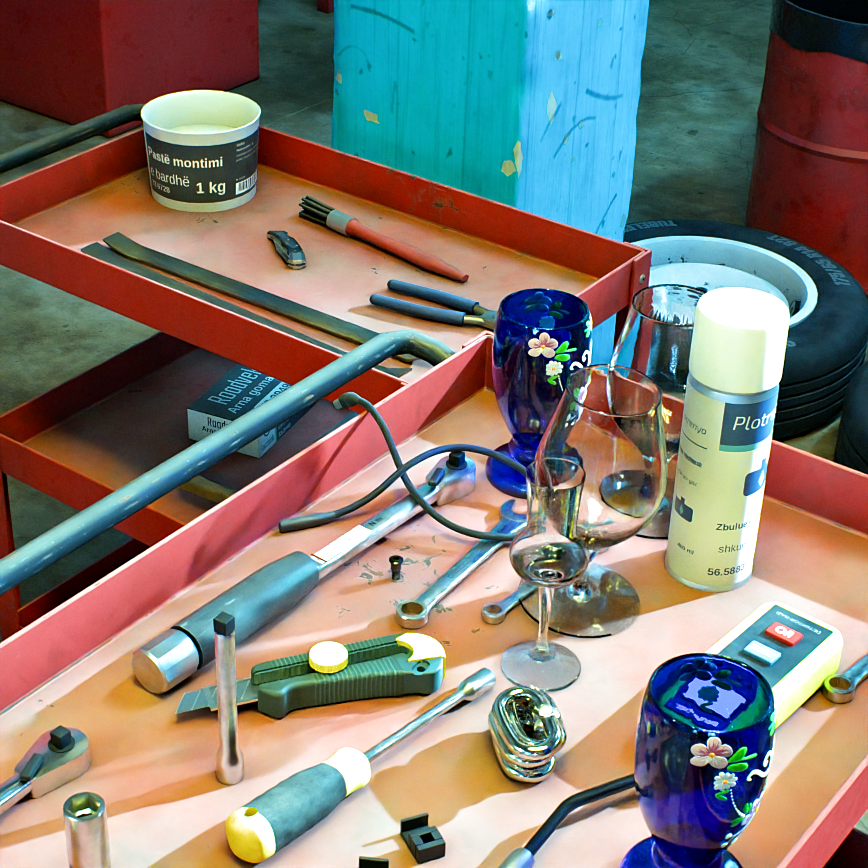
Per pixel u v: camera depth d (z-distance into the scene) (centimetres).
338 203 210.8
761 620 121.7
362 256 198.7
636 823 109.1
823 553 134.4
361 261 197.6
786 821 109.6
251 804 105.4
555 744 109.7
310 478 136.8
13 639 114.7
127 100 404.2
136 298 183.1
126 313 185.1
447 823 108.7
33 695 117.7
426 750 114.3
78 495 204.0
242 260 197.0
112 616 122.3
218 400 218.1
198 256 197.5
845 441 279.3
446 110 222.5
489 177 222.7
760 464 125.2
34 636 116.3
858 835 149.4
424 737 115.3
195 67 419.1
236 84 433.2
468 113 220.7
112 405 225.2
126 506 129.0
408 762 113.2
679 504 128.3
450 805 110.0
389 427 143.7
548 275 196.0
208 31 418.5
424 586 129.4
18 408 214.2
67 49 400.4
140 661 117.4
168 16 405.9
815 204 337.6
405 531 135.3
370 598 128.0
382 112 228.8
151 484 130.9
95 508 127.5
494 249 201.3
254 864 105.2
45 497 279.2
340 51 229.1
